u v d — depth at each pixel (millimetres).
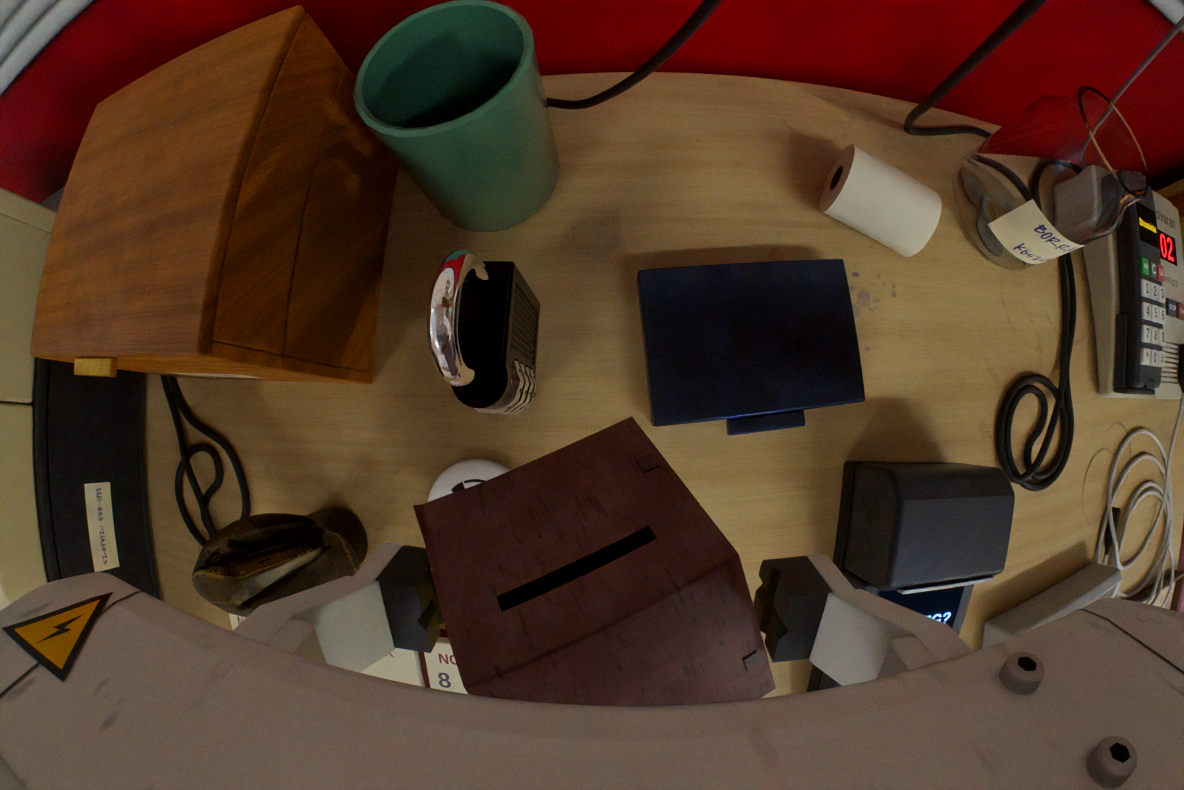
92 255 114
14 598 92
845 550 197
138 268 112
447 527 88
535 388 208
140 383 221
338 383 227
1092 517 203
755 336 207
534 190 210
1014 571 203
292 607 60
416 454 222
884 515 168
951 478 164
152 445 226
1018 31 163
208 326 111
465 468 215
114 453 192
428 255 233
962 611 170
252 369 153
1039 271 224
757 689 80
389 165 228
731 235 231
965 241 228
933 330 222
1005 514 155
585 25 226
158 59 165
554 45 242
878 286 226
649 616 71
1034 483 206
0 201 97
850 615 68
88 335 110
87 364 111
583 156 238
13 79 94
